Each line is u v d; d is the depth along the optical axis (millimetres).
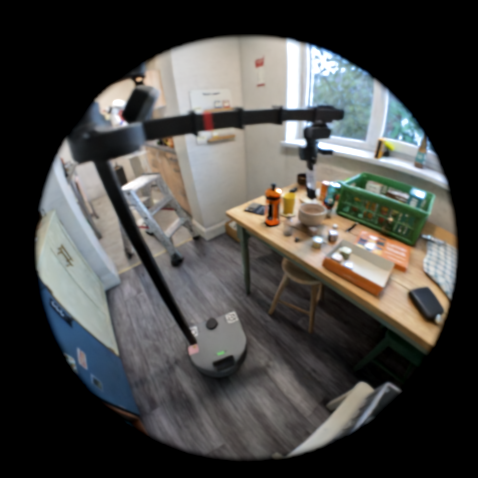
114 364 919
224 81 1410
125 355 1141
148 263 626
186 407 913
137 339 1233
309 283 1002
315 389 952
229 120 438
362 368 1006
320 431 495
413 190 705
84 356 667
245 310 1387
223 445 763
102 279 1533
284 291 1501
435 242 742
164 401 933
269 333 1238
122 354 1145
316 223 832
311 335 1204
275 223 903
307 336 1201
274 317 1328
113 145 278
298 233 854
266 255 1855
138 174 2522
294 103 1318
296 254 742
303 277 1023
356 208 866
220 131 1609
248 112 444
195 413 889
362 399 552
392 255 668
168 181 2572
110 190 454
